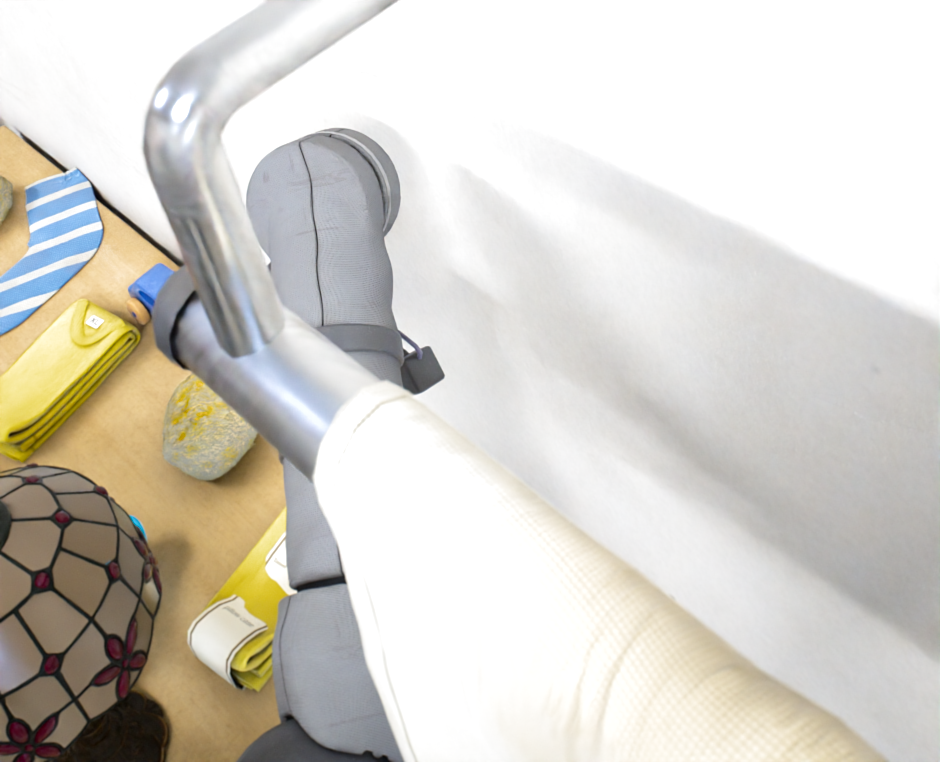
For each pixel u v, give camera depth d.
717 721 0.186
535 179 0.753
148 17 1.119
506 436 1.005
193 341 0.280
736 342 0.683
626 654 0.198
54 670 0.794
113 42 1.234
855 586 0.725
